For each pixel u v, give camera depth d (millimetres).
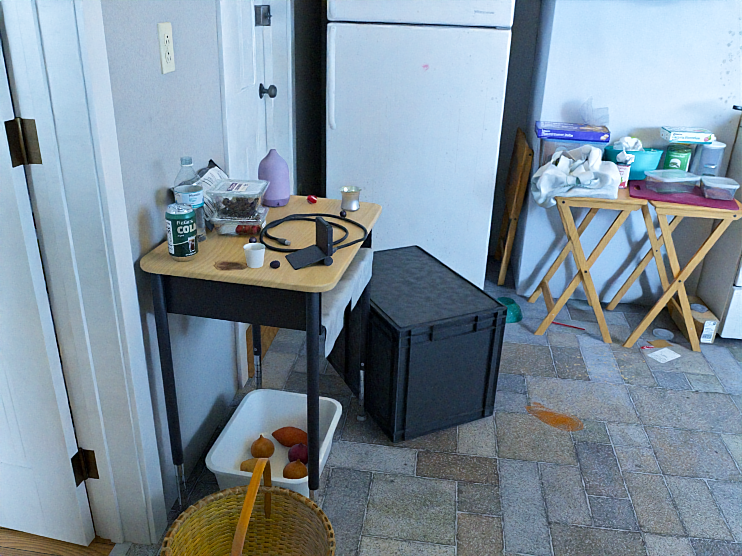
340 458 2002
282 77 2663
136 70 1392
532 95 3133
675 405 2314
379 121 2598
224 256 1484
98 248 1328
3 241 1307
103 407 1497
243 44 2373
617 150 2606
